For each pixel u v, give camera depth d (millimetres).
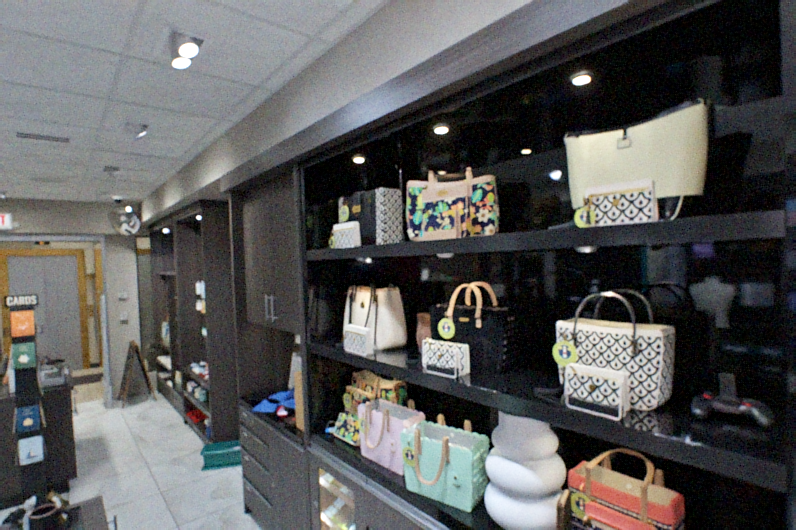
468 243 1376
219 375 4151
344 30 1717
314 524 2273
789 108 762
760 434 931
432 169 2069
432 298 2107
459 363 1498
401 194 2011
